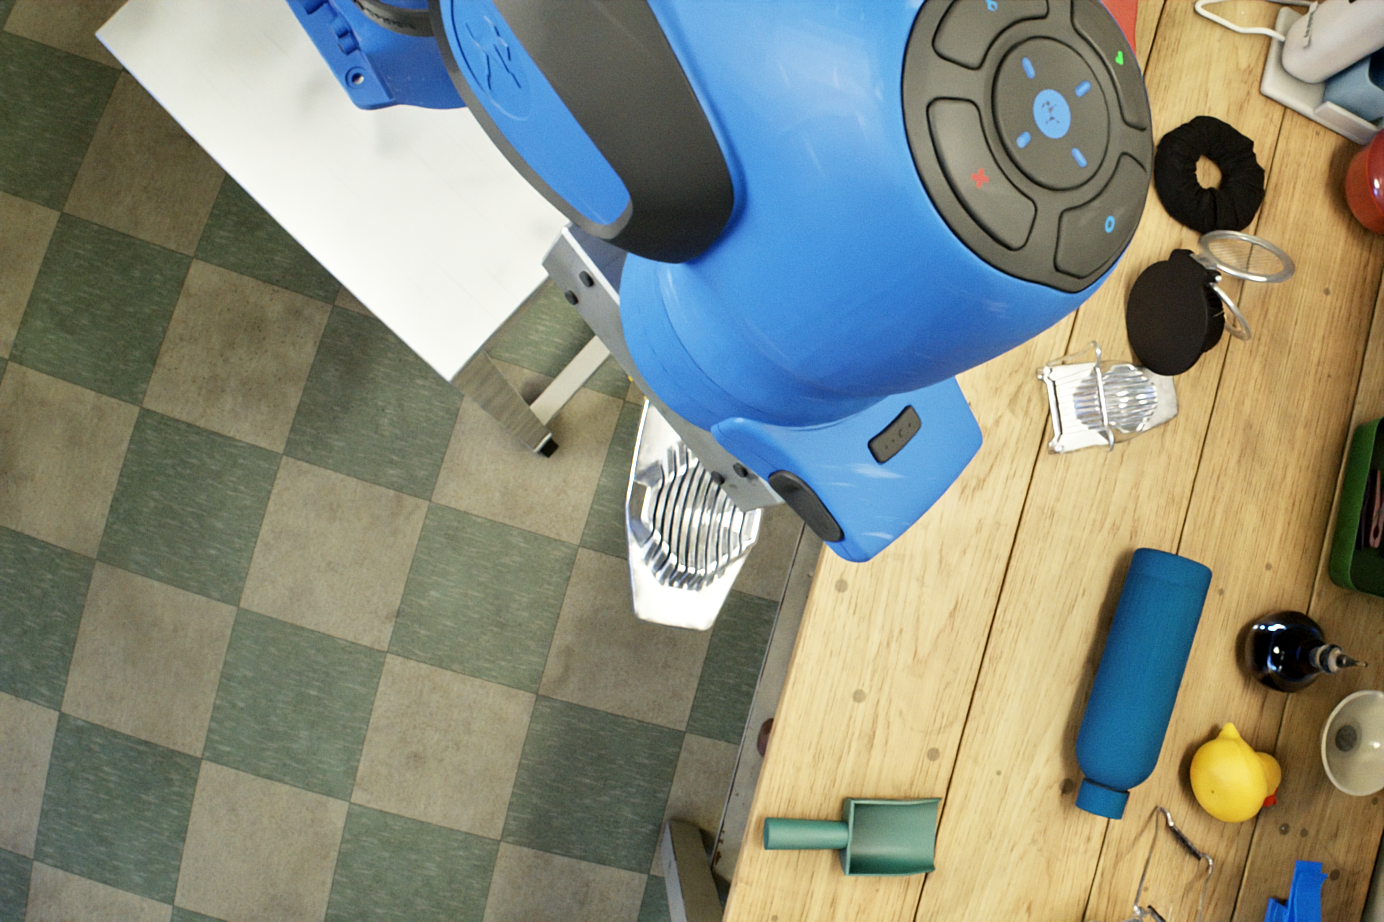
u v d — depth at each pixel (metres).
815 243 0.229
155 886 1.290
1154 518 0.992
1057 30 0.224
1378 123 1.087
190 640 1.343
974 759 0.911
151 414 1.335
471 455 1.534
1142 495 0.989
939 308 0.230
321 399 1.444
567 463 1.592
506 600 1.544
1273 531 1.044
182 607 1.341
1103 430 0.963
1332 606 1.067
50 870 1.220
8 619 1.223
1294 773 1.040
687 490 0.564
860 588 0.880
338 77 0.692
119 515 1.308
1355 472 1.058
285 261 1.427
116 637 1.295
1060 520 0.955
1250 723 1.023
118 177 1.318
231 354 1.389
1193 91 1.034
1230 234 0.993
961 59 0.207
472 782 1.504
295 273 1.433
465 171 0.738
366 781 1.439
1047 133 0.224
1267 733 1.030
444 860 1.477
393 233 0.715
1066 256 0.230
